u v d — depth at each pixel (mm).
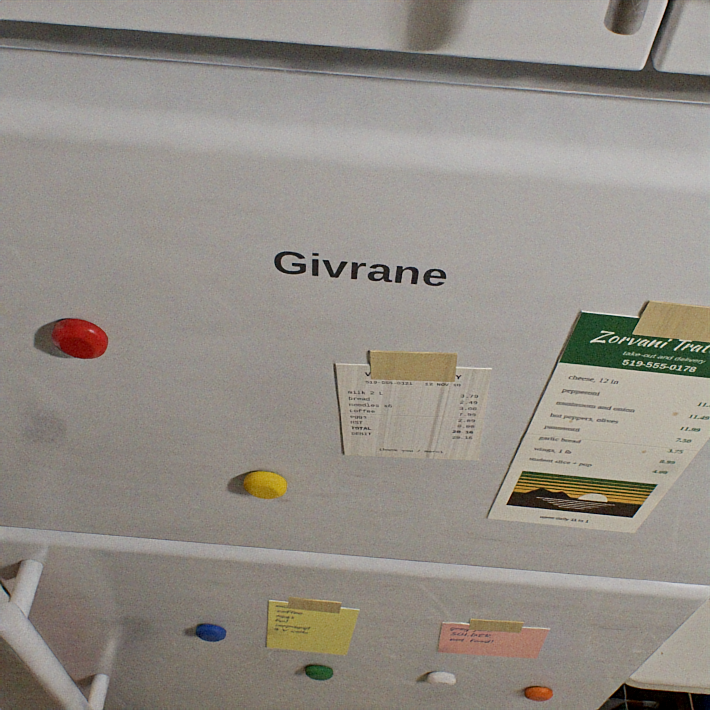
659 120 349
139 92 345
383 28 329
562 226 358
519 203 350
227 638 800
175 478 558
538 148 337
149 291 410
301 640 787
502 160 336
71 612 774
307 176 346
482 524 579
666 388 441
